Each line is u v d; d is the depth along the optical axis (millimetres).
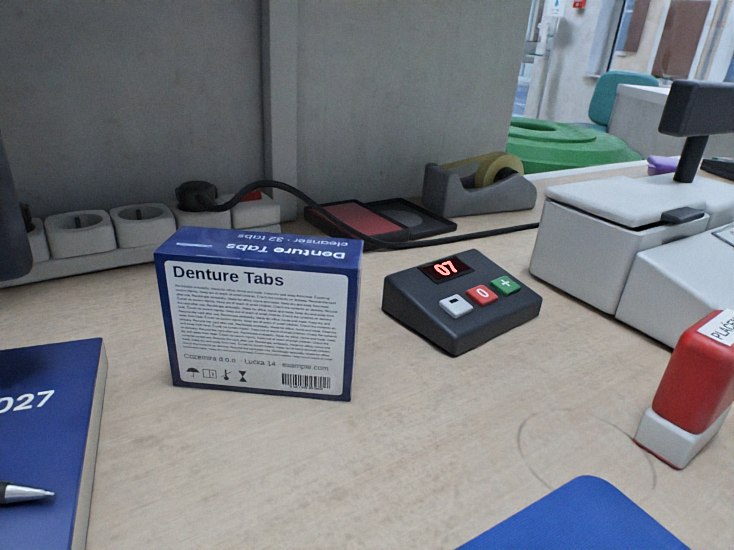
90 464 231
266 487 238
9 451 218
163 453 252
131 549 205
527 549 213
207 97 478
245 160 527
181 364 291
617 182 464
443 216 606
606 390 324
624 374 341
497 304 377
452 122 663
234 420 277
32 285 395
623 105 2077
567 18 3916
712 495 250
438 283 383
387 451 264
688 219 388
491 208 630
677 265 369
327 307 268
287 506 230
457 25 602
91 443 238
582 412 303
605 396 318
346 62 543
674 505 243
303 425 277
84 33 402
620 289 394
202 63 463
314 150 567
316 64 525
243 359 287
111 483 233
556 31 4022
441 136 662
